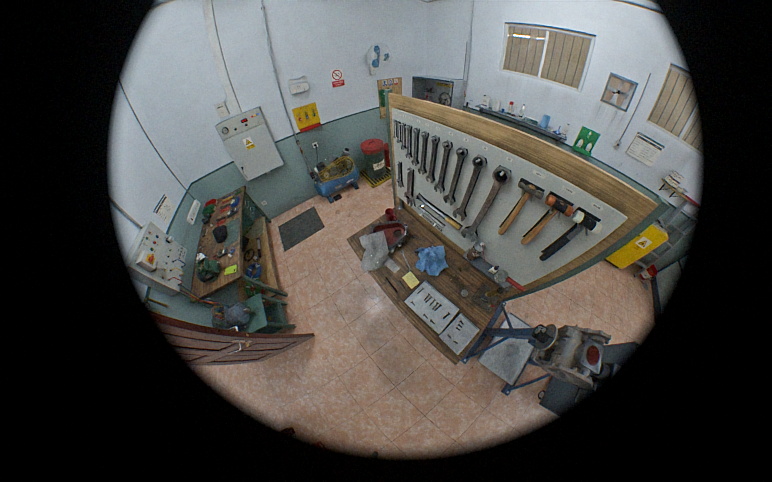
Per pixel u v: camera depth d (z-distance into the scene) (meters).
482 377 0.617
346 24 1.669
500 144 0.532
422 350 0.917
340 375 0.663
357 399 0.490
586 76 1.114
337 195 2.641
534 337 0.433
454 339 0.577
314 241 1.906
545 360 0.342
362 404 0.455
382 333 1.061
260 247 1.514
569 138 1.597
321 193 2.283
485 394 0.470
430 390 0.583
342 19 1.594
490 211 0.653
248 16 0.856
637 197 0.181
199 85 0.807
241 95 1.227
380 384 0.635
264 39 1.121
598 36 0.773
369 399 0.503
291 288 1.321
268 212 2.044
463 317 0.681
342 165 2.364
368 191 2.757
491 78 2.187
